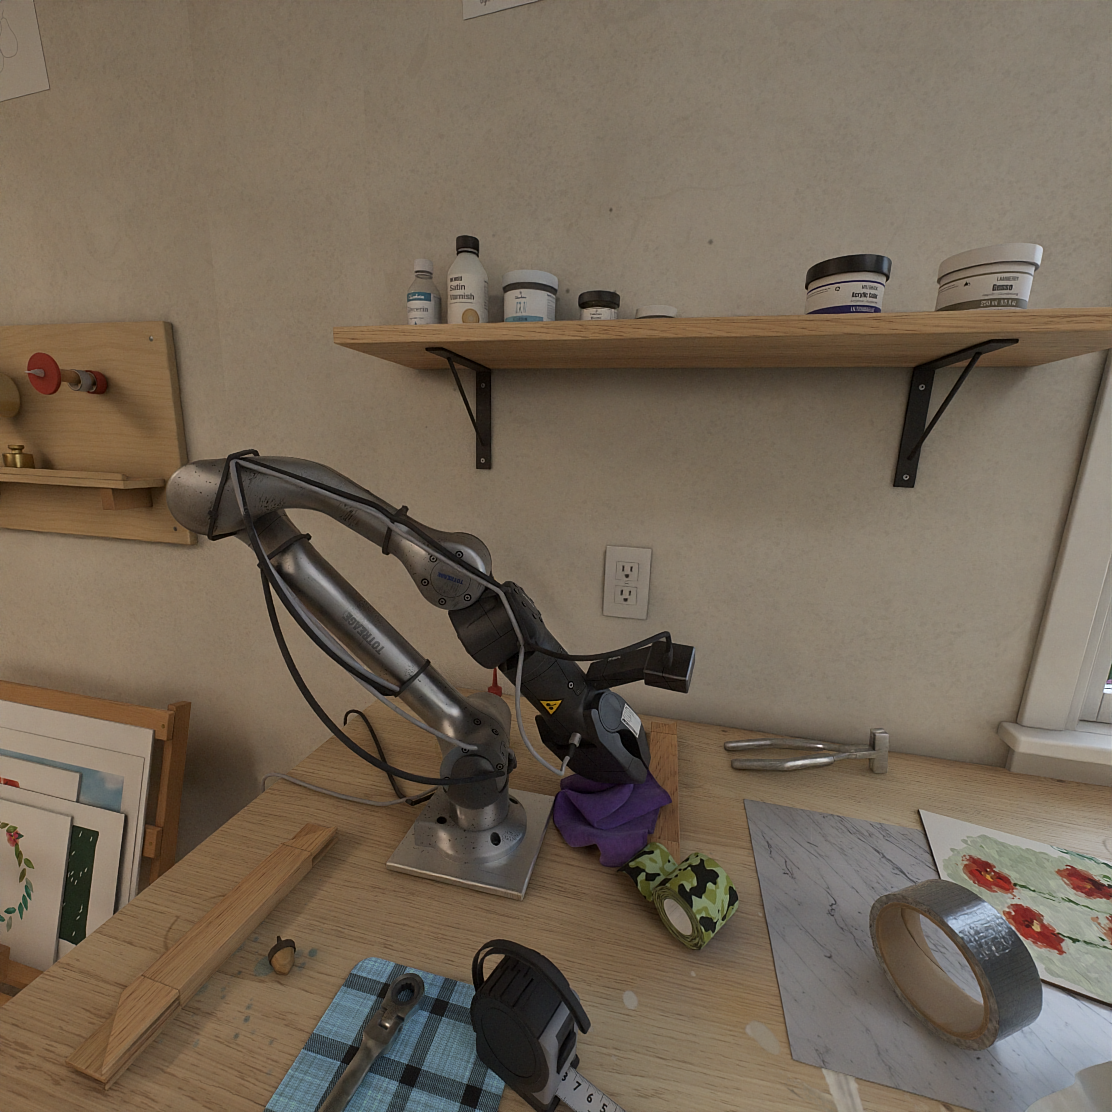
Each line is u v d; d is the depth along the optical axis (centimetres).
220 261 85.4
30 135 89.2
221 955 41.3
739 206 66.3
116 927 44.4
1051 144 57.9
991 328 46.5
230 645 101.7
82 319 94.4
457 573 46.4
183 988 38.2
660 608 79.4
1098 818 62.2
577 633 83.5
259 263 83.8
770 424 70.5
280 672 100.0
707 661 79.3
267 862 49.4
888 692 73.9
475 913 46.9
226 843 54.0
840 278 53.9
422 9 70.5
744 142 64.8
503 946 34.7
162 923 44.9
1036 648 67.8
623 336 54.1
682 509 75.6
